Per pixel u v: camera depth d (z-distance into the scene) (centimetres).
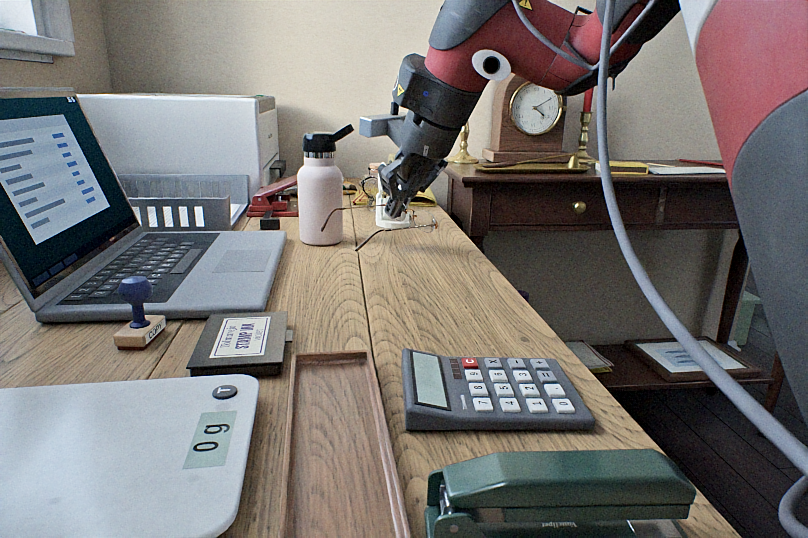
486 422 39.7
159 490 31.0
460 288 69.1
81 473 32.2
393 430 39.9
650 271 181.1
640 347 176.7
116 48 141.1
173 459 33.6
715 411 181.0
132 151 109.1
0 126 59.1
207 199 87.7
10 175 58.0
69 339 52.9
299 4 143.3
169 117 108.0
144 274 66.1
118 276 65.2
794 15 13.1
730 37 15.0
